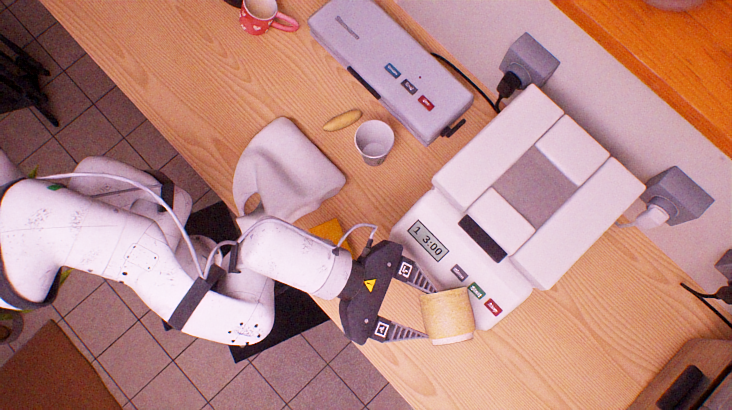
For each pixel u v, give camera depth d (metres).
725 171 0.802
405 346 1.069
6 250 0.556
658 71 0.484
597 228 0.821
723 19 0.495
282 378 1.913
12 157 2.088
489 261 0.848
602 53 0.824
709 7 0.498
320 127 1.168
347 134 1.165
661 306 1.087
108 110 2.131
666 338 1.073
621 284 1.096
